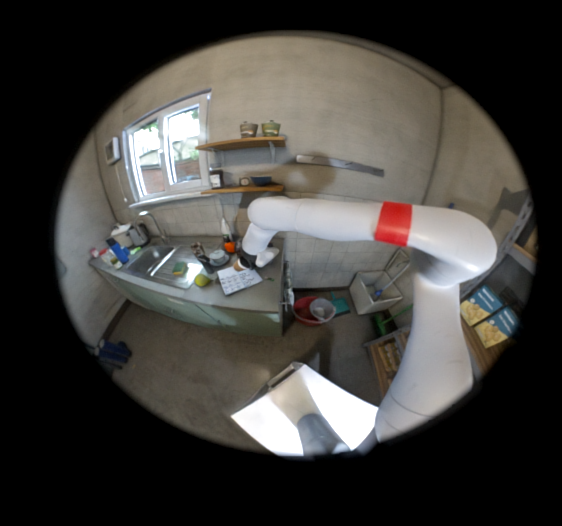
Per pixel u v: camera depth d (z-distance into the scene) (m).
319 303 1.120
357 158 0.630
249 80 0.277
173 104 0.279
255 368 0.669
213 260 0.635
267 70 0.236
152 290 0.419
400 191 0.750
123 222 0.738
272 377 0.614
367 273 1.277
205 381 0.455
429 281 0.108
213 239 0.904
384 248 1.094
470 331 0.162
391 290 1.116
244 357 0.745
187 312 0.611
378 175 0.686
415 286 0.124
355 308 1.263
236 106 0.393
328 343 0.917
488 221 0.261
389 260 1.211
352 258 1.153
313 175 0.708
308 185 0.748
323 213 0.165
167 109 0.281
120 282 0.472
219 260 0.643
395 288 1.066
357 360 0.734
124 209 0.654
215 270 0.625
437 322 0.074
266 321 0.597
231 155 0.596
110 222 0.612
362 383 0.525
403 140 0.505
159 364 0.411
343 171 0.689
